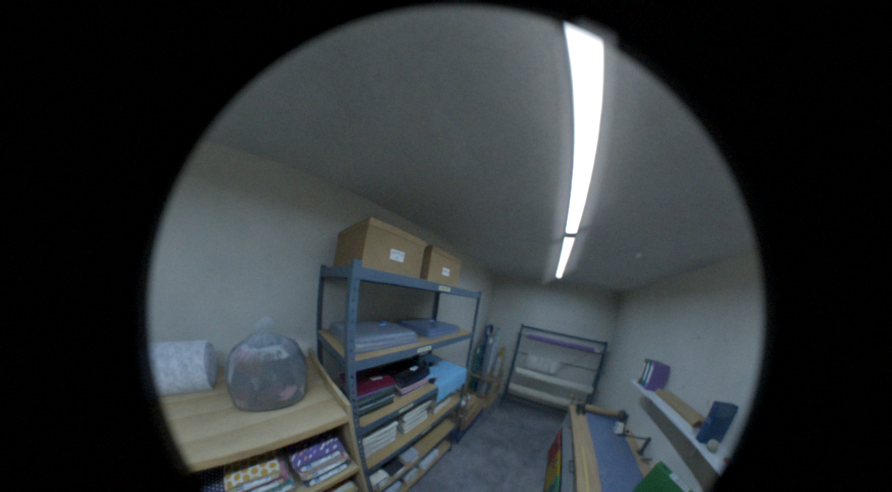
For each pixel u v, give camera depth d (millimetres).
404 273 810
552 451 1515
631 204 457
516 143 406
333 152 449
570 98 178
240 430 197
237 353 279
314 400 479
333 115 265
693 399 412
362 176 664
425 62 146
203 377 186
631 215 523
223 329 362
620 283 1695
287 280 638
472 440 1976
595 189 490
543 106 233
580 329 2529
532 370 2981
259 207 410
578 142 279
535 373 2669
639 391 1112
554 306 2781
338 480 412
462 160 549
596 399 2181
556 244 1231
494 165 550
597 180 436
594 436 1031
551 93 185
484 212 997
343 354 613
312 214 662
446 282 1140
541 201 727
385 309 1281
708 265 406
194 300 224
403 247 767
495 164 543
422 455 1182
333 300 902
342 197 776
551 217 854
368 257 621
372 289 1144
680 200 255
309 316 781
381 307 1244
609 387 1862
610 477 578
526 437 2059
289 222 569
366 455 731
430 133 410
